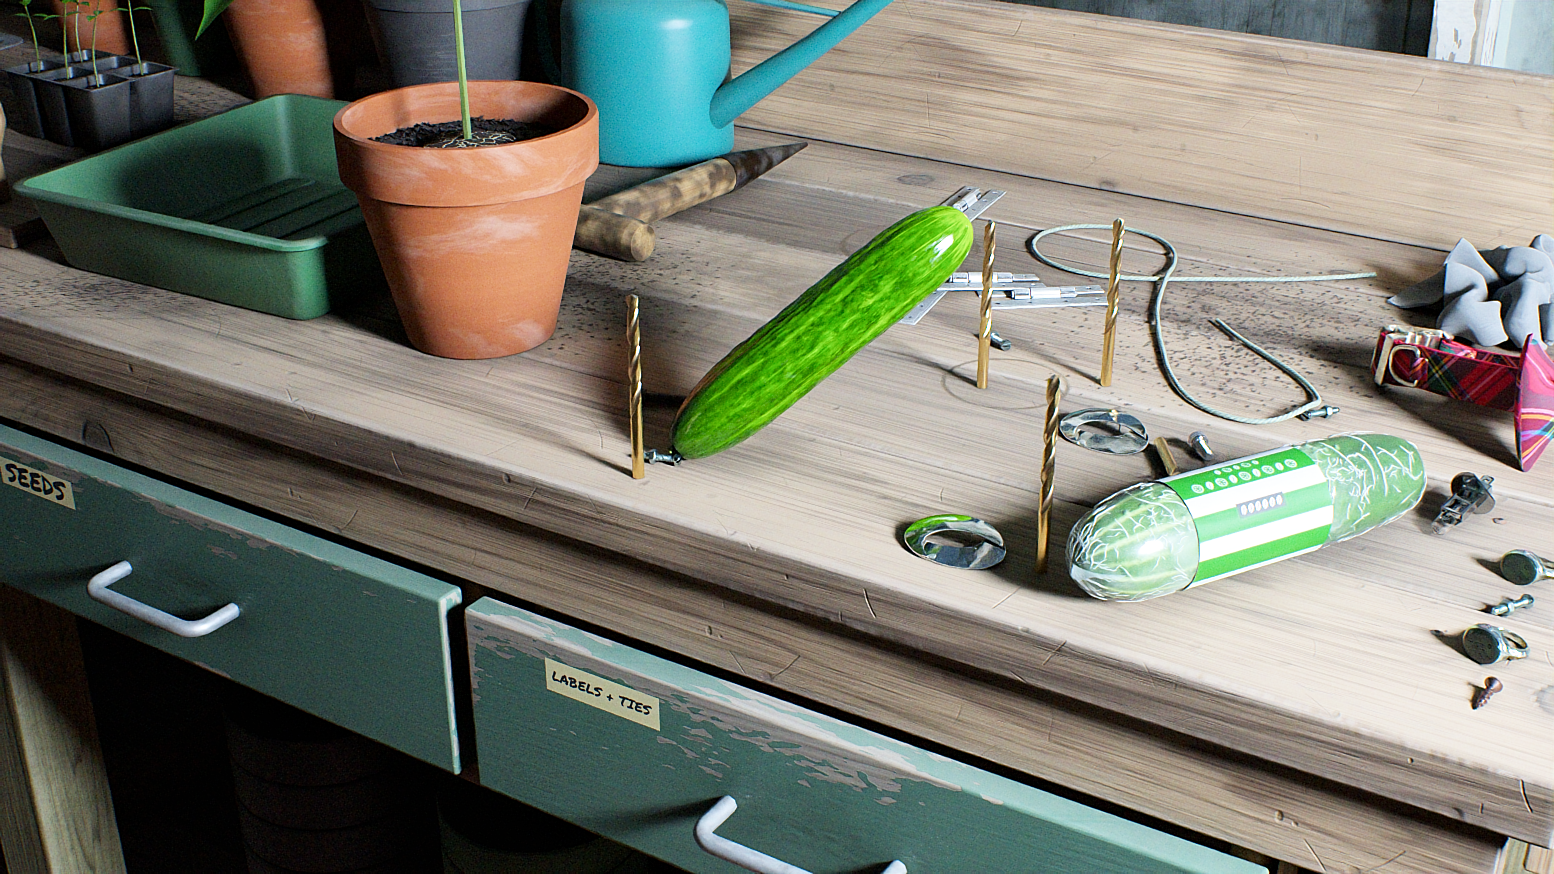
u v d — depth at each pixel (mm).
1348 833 780
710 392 960
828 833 921
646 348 1118
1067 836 839
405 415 1031
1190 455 982
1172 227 1318
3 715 1432
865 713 905
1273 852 805
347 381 1074
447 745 1064
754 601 918
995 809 856
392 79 1520
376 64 1756
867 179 1422
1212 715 788
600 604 979
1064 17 1358
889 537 900
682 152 1445
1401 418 1022
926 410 1035
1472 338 1108
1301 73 1277
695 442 963
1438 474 959
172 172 1334
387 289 1212
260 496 1107
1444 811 743
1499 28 1271
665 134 1436
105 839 1527
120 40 1789
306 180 1410
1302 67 1275
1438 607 836
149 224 1173
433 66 1491
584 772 1006
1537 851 843
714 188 1358
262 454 1091
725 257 1263
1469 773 731
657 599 955
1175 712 797
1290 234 1304
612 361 1100
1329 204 1301
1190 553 821
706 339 1131
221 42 1715
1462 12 1237
